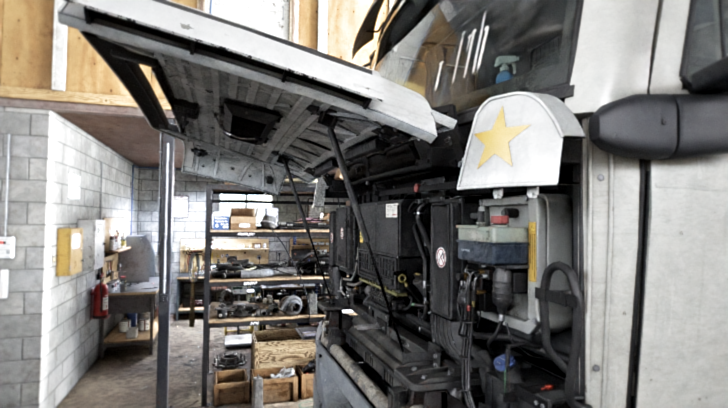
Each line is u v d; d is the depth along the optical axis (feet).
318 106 4.682
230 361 17.140
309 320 15.830
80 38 13.794
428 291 5.729
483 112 3.691
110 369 18.285
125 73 4.988
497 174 3.455
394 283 6.353
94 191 18.595
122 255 22.962
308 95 2.627
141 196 28.541
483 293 4.473
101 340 19.728
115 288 20.534
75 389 16.132
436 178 5.637
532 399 3.709
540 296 3.674
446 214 5.200
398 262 6.337
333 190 8.577
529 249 4.188
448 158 4.675
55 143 14.053
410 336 6.017
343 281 9.342
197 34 2.302
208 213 14.977
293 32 15.682
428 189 5.217
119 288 21.167
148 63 4.264
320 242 31.426
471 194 5.107
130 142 19.339
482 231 4.251
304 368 15.948
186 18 2.340
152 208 28.706
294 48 2.545
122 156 23.712
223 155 9.219
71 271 14.560
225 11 15.119
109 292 19.991
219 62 2.449
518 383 4.168
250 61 2.492
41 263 13.346
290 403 15.088
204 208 29.647
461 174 3.782
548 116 3.291
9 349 13.043
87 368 18.074
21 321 13.152
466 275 4.609
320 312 16.478
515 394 3.921
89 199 17.851
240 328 25.302
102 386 16.442
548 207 4.134
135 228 27.838
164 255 14.318
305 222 8.165
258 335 18.243
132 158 24.587
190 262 15.323
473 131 3.753
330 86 2.622
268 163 9.068
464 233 4.570
